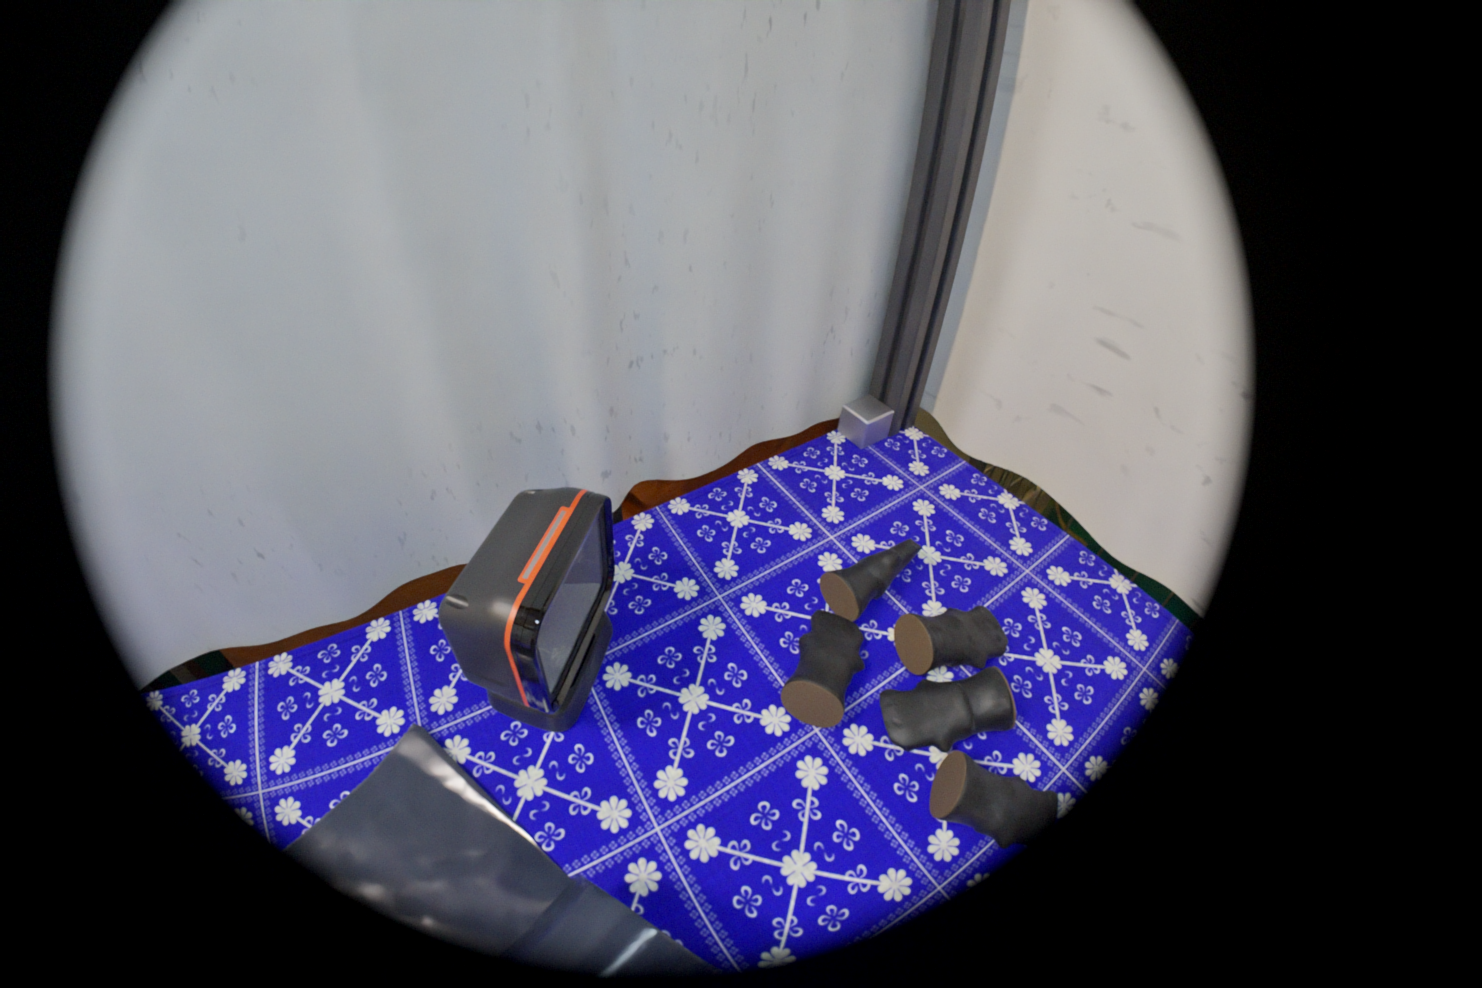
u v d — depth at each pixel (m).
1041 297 0.413
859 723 0.316
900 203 0.471
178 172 0.225
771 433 0.551
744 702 0.334
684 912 0.235
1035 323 0.425
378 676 0.352
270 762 0.294
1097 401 0.404
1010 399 0.467
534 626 0.243
